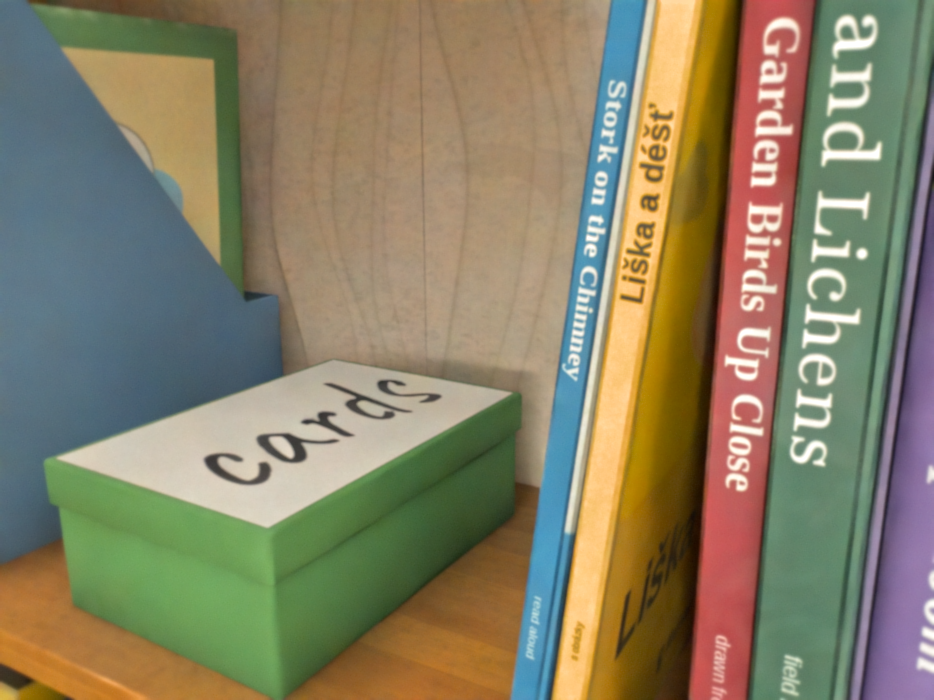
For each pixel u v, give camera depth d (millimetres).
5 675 458
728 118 227
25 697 419
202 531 342
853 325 182
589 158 207
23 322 446
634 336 208
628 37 196
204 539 342
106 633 393
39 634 393
